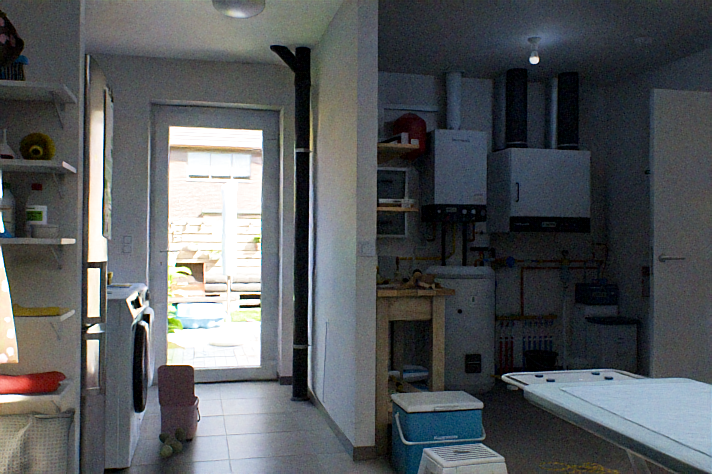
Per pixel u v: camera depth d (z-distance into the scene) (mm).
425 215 5502
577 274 5947
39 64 2497
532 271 5849
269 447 3734
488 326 5148
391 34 4548
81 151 2581
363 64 3564
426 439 3210
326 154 4386
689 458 882
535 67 5379
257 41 4731
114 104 5082
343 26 3910
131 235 5090
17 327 2470
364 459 3531
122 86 5097
